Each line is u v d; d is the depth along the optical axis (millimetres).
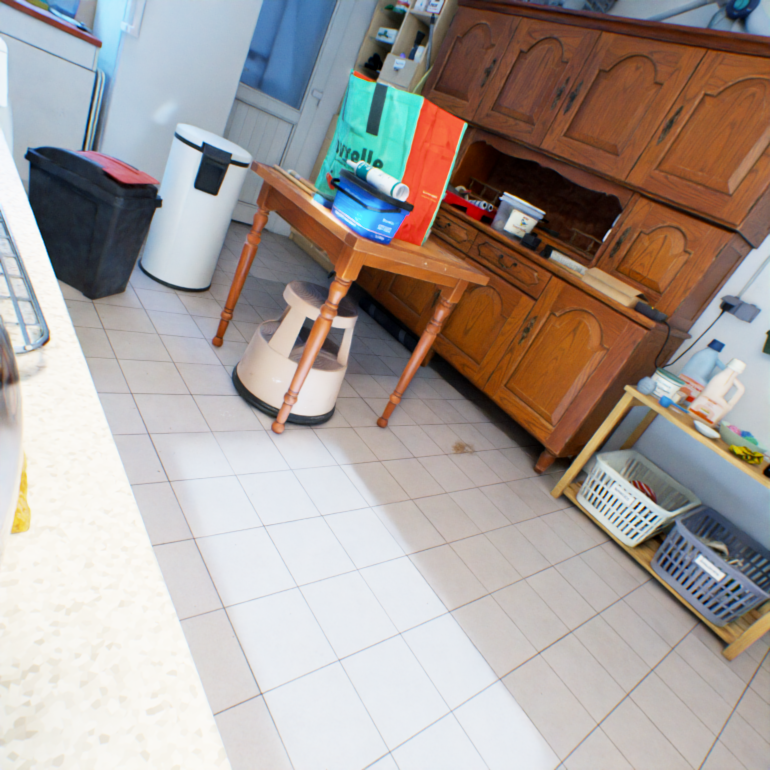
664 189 2140
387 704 1111
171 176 2269
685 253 2137
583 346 2261
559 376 2338
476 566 1651
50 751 116
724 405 2018
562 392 2325
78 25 2468
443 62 3065
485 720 1182
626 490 2096
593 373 2224
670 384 2069
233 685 1005
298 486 1610
